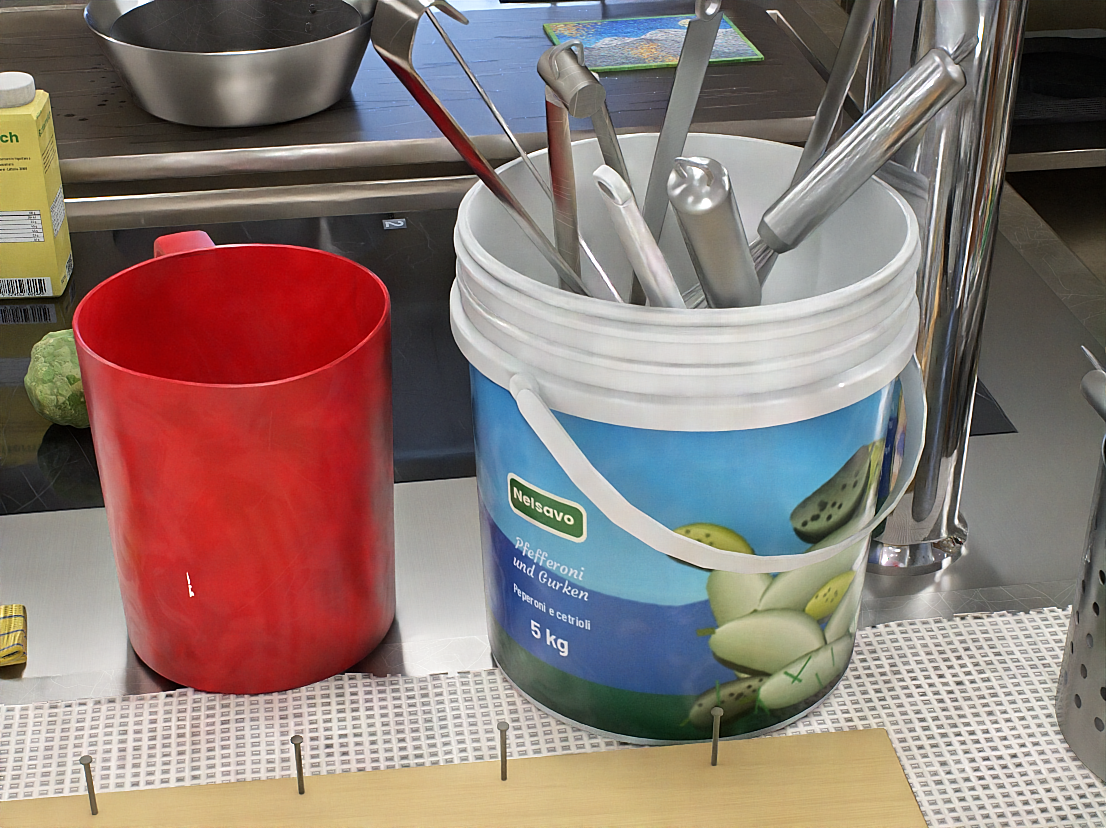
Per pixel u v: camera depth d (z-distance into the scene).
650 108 1.398
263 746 0.786
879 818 0.730
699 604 0.740
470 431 1.020
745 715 0.777
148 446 0.752
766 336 0.673
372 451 0.790
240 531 0.764
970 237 0.815
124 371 0.737
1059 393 1.059
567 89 0.624
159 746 0.786
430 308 1.152
